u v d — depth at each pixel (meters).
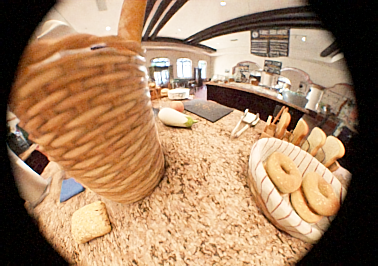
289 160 0.098
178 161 0.230
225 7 1.150
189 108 0.535
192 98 0.744
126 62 0.066
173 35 3.641
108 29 1.518
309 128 1.348
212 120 0.391
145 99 0.117
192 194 0.152
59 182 0.095
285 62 2.599
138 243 0.061
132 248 0.050
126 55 0.061
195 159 0.232
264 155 0.161
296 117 0.804
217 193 0.146
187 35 3.734
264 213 0.077
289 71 3.518
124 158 0.089
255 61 4.507
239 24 1.798
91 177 0.060
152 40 3.568
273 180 0.092
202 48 5.719
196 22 2.333
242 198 0.123
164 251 0.056
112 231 0.066
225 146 0.261
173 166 0.217
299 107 0.691
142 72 0.098
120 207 0.114
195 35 3.524
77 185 0.113
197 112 0.476
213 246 0.059
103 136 0.063
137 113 0.099
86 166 0.052
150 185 0.145
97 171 0.063
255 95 1.458
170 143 0.294
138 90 0.096
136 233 0.077
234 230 0.074
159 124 0.410
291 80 3.691
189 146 0.277
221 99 2.346
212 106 0.550
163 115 0.348
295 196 0.058
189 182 0.176
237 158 0.215
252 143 0.254
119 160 0.084
